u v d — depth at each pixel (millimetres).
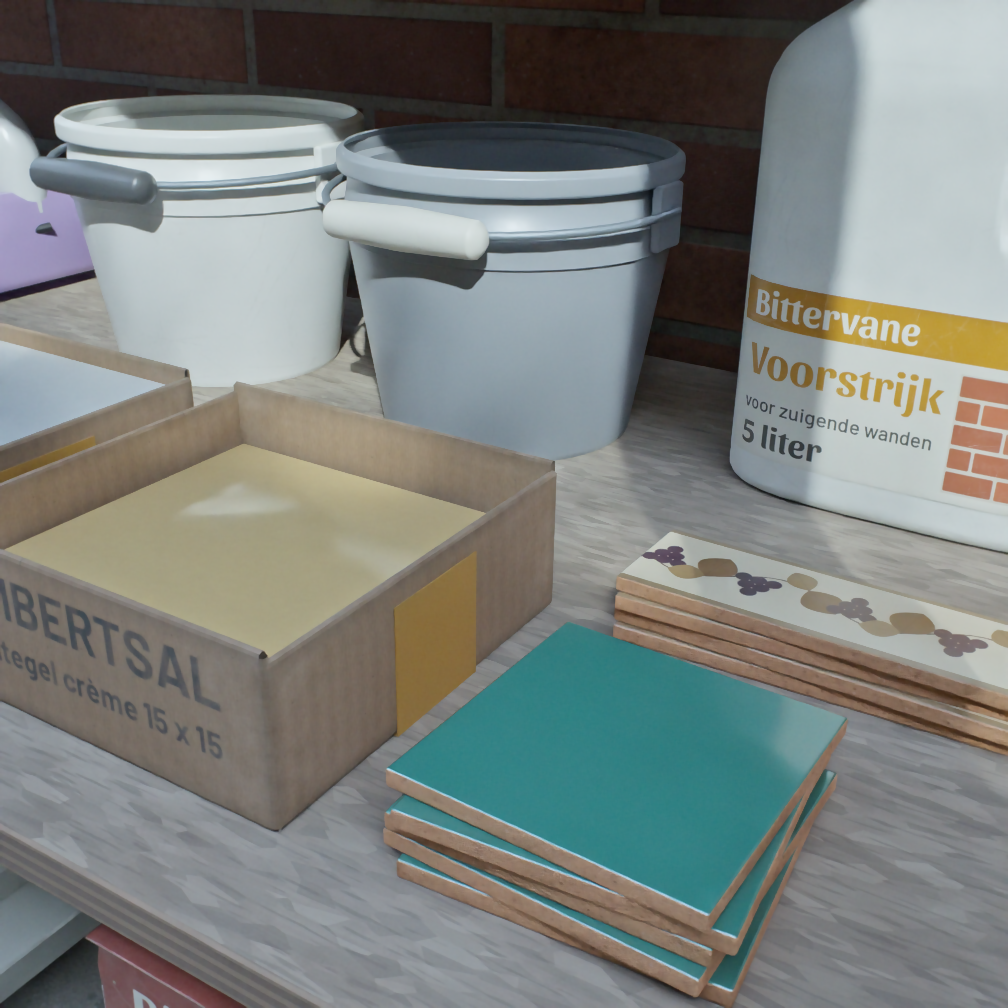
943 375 514
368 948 318
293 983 307
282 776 352
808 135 512
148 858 347
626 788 329
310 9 857
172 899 333
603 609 483
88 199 673
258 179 646
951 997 306
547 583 477
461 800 324
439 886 335
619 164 675
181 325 694
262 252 678
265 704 338
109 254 688
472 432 610
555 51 769
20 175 859
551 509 464
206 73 929
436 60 817
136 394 539
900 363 522
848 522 561
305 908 330
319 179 675
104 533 455
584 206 554
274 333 709
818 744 349
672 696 370
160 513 471
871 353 528
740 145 727
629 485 596
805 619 427
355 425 505
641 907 299
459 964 313
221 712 349
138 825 360
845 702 422
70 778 380
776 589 447
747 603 437
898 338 519
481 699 367
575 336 585
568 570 513
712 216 752
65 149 732
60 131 673
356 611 365
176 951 330
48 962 582
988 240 486
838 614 431
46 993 596
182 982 350
